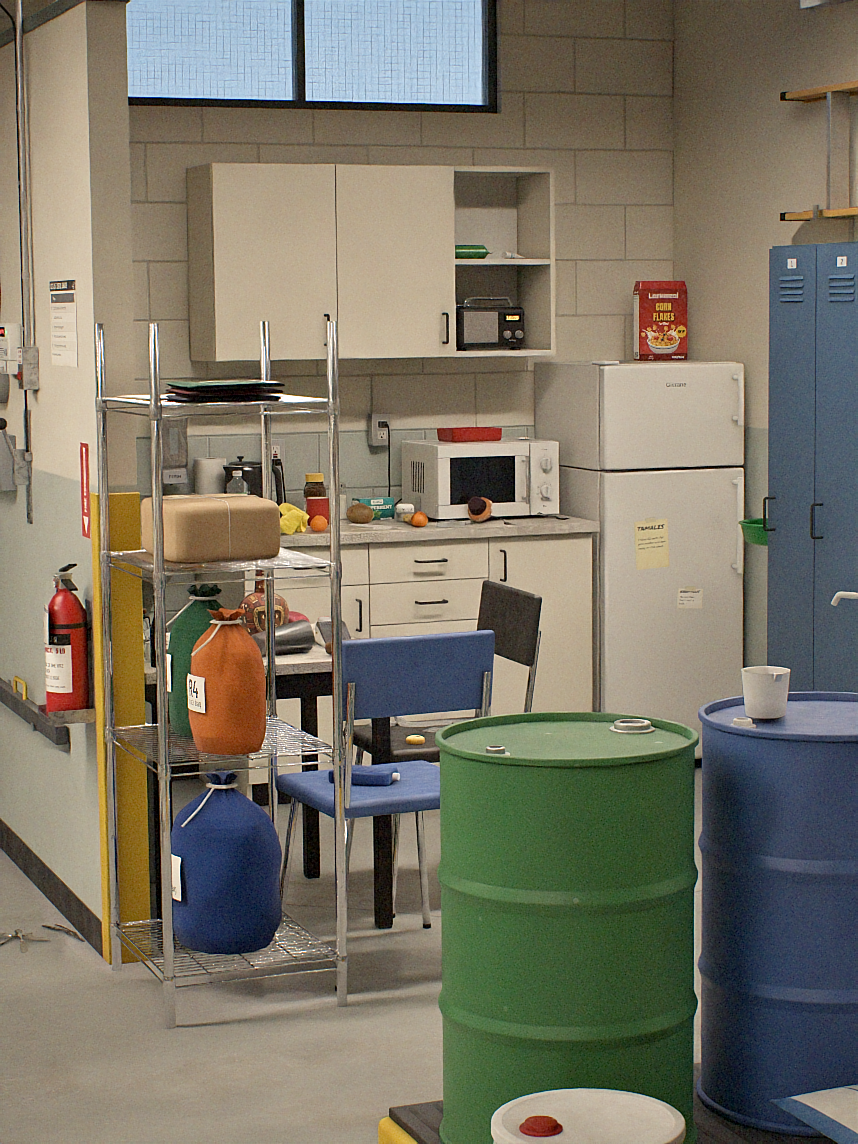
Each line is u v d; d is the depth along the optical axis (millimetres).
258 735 5392
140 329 7965
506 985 3968
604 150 8539
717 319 8397
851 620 6831
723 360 8371
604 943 3933
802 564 7077
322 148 8139
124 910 5853
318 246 7834
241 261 7740
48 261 6117
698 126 8453
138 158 7902
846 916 4121
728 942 4236
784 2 7842
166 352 8007
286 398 5455
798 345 7032
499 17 8349
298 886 6646
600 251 8574
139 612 5789
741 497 8142
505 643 6519
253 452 8159
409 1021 5369
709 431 8137
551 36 8416
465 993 4037
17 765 6860
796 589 7118
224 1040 5242
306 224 7810
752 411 8194
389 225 7919
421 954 5929
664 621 8147
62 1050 5181
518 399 8512
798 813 4115
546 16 8401
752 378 8181
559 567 7976
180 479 7966
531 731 4232
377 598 7740
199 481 7989
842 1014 4141
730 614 8242
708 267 8439
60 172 5933
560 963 3933
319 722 7709
